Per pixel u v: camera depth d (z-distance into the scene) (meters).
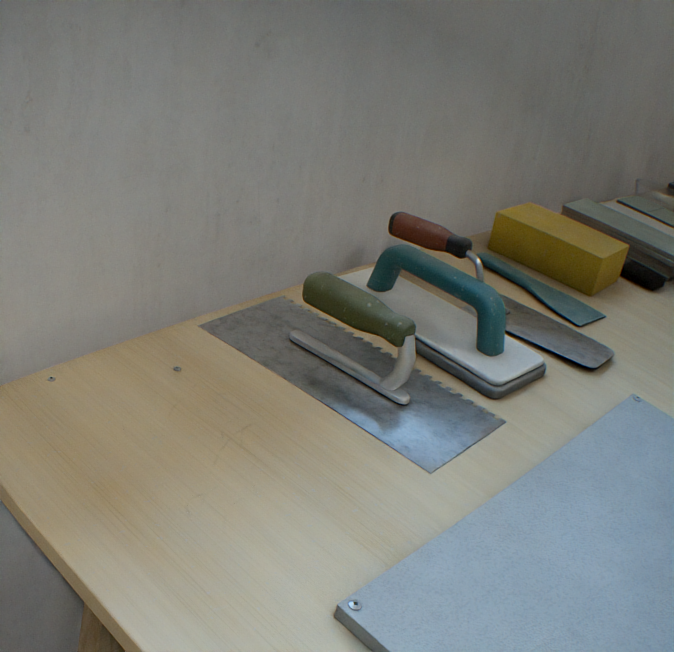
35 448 0.563
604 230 0.926
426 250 0.877
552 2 0.789
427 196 0.877
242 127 0.650
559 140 0.991
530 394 0.634
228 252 0.738
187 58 0.571
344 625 0.437
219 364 0.655
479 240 0.919
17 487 0.530
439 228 0.768
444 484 0.536
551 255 0.826
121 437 0.574
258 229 0.743
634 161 1.200
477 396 0.627
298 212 0.761
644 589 0.439
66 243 0.619
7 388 0.625
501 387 0.618
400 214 0.799
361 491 0.529
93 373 0.642
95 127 0.566
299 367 0.652
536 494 0.510
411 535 0.496
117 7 0.507
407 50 0.705
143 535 0.495
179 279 0.721
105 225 0.632
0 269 0.596
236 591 0.459
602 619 0.421
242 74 0.612
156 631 0.435
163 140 0.611
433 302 0.725
